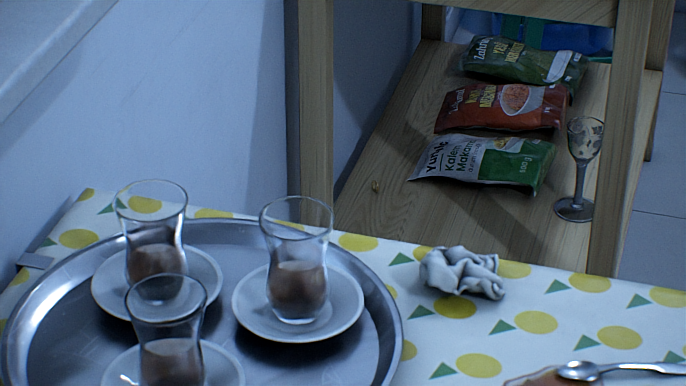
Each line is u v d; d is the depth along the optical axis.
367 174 2.395
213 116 1.769
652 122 2.751
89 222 1.323
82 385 1.135
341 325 1.174
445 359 1.167
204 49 1.699
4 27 1.209
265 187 2.034
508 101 2.492
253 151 1.951
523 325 1.203
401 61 2.785
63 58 1.220
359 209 2.311
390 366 1.132
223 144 1.824
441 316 1.212
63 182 1.379
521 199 2.336
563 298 1.233
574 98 2.600
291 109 2.098
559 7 1.851
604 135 1.920
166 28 1.572
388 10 2.605
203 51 1.697
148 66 1.539
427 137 2.491
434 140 2.449
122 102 1.487
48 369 1.150
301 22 1.958
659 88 2.708
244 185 1.937
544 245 2.232
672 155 2.820
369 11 2.465
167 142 1.631
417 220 2.286
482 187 2.364
